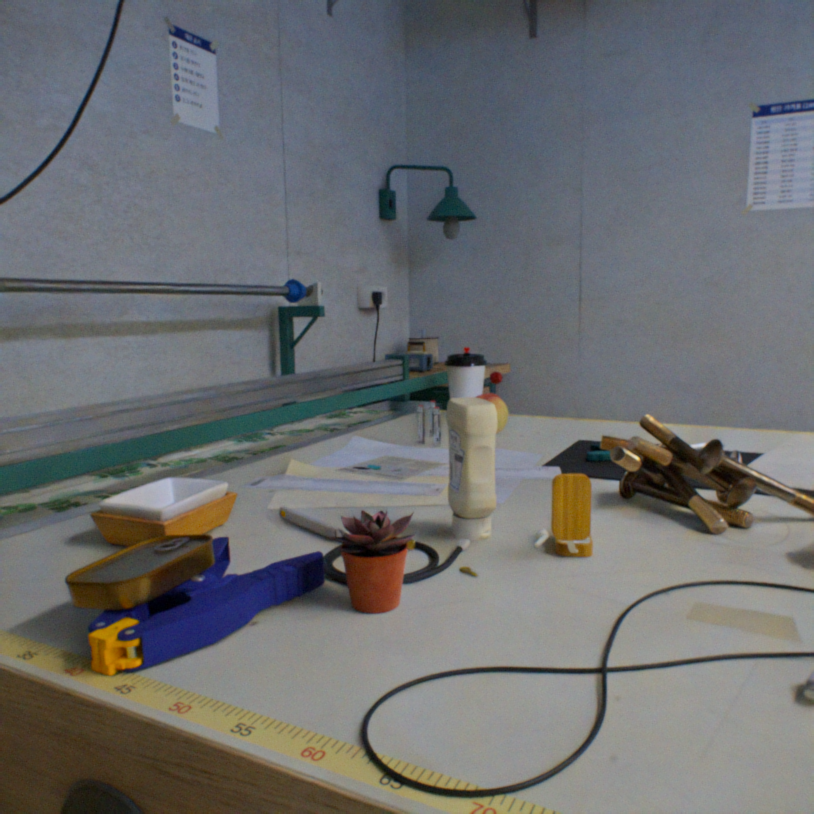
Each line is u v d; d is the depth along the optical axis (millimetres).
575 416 2404
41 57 1302
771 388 2111
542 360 2433
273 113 1897
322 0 2069
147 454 885
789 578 619
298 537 752
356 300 2317
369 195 2357
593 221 2293
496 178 2427
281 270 1960
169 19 1565
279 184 1934
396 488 940
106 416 1006
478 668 467
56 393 1363
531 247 2400
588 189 2287
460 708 427
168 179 1585
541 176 2353
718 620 540
